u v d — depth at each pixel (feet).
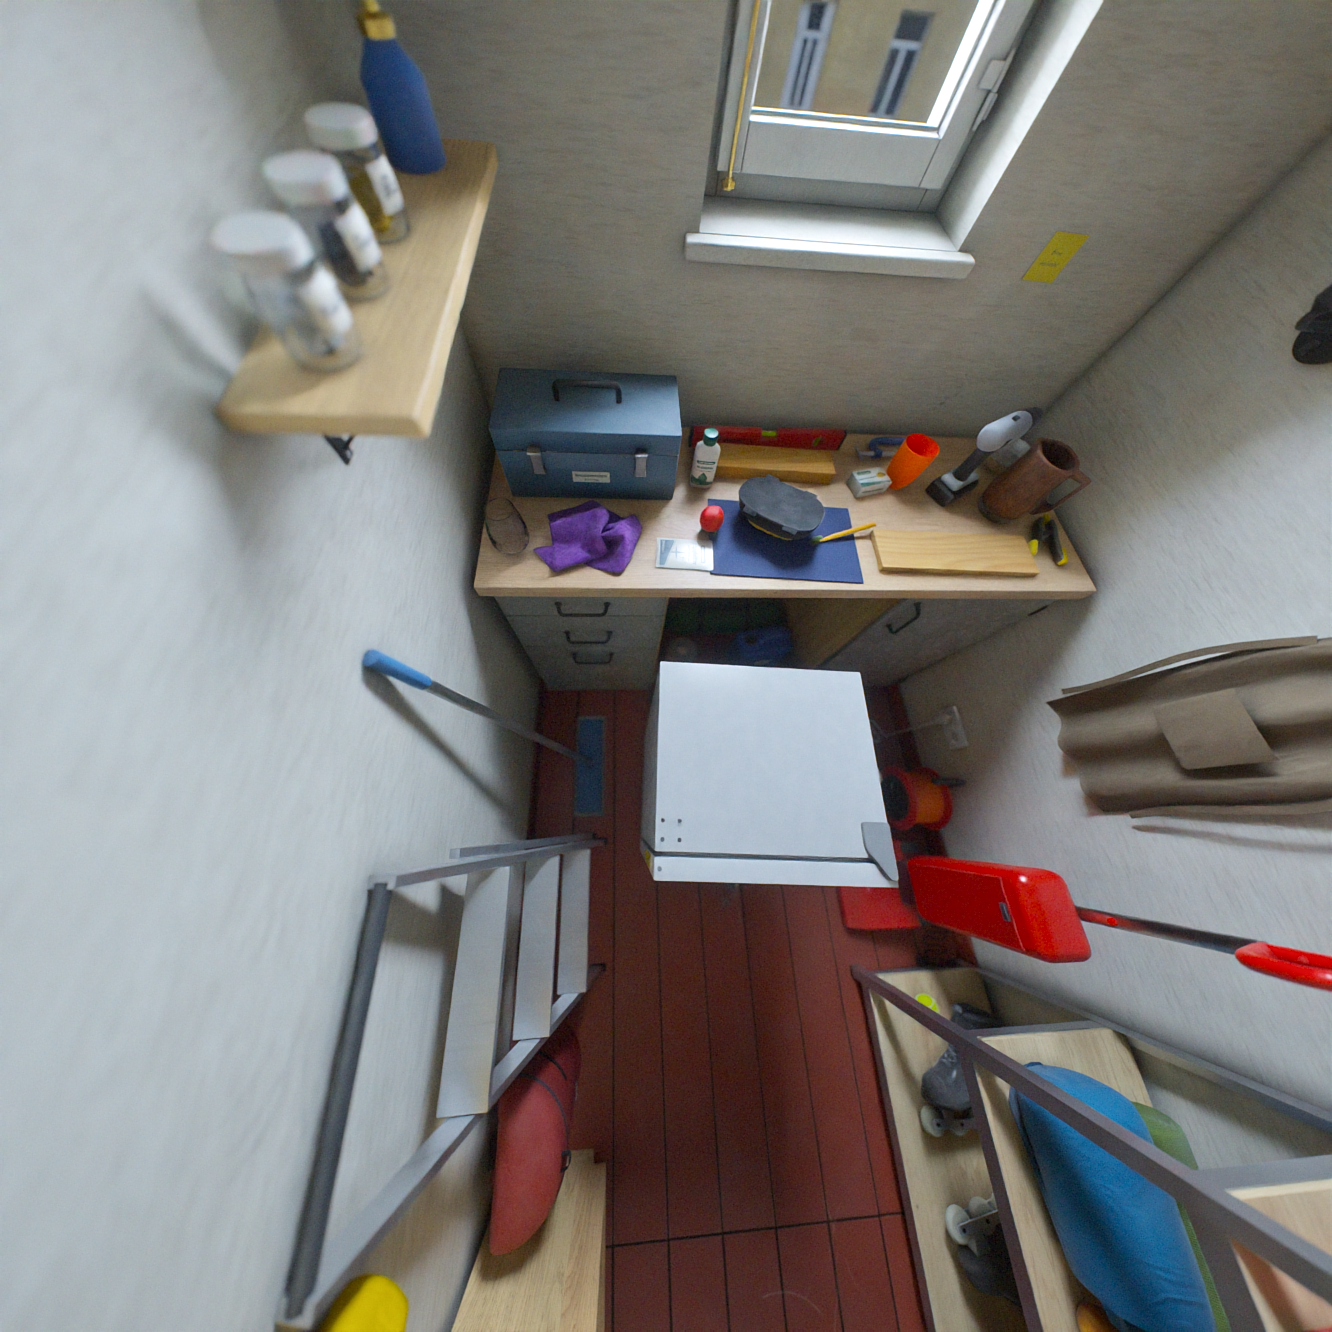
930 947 4.788
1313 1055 2.320
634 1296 3.586
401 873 1.869
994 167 2.394
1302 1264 1.542
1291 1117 2.398
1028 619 3.940
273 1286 1.335
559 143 2.185
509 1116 2.962
